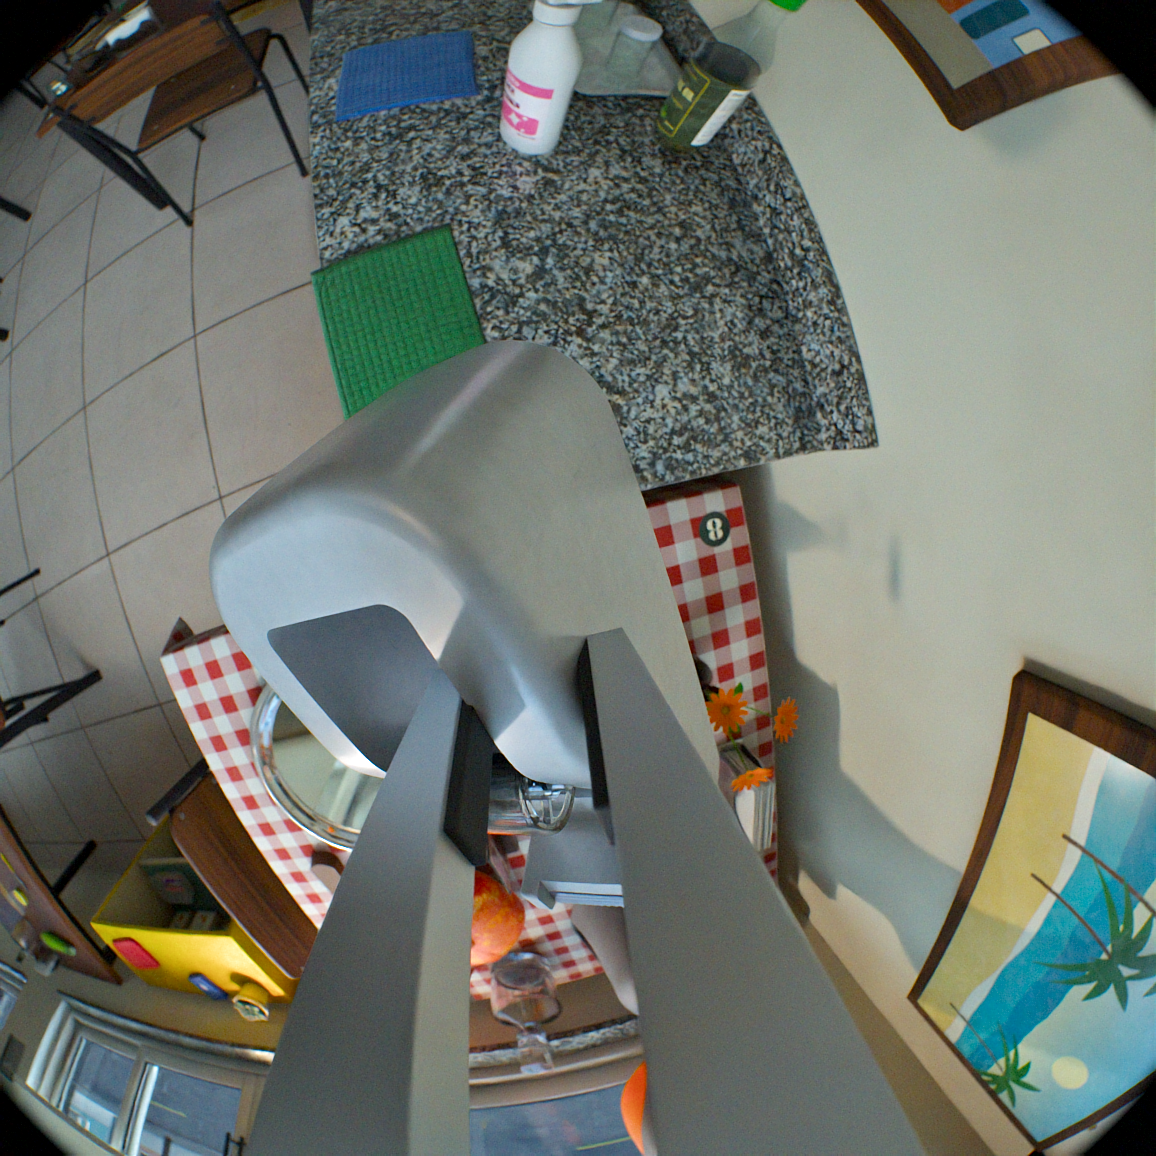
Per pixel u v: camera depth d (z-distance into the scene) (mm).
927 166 194
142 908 809
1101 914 146
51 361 839
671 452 440
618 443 110
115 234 790
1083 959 146
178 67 267
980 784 341
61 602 1034
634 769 53
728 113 285
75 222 689
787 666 719
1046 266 151
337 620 91
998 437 261
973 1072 226
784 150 322
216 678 520
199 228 898
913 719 443
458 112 322
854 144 243
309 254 1020
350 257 345
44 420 885
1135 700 163
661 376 423
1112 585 182
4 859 446
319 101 281
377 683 99
